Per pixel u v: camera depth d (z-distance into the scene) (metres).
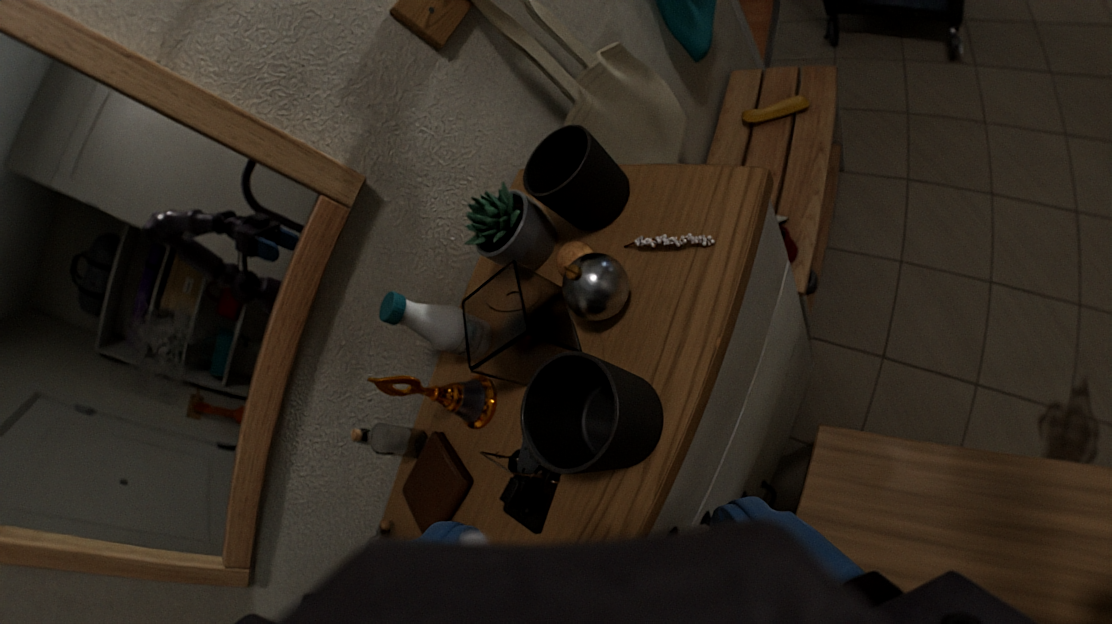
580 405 0.323
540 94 0.545
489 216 0.381
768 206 0.311
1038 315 0.533
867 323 0.897
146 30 0.183
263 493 0.369
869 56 1.047
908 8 0.785
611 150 0.571
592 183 0.338
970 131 0.745
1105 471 0.090
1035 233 0.566
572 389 0.310
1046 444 0.442
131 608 0.219
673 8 0.628
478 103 0.479
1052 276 0.514
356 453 0.460
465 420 0.410
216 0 0.222
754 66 1.127
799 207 0.722
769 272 0.351
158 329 0.256
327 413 0.423
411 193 0.447
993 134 0.684
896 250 0.882
